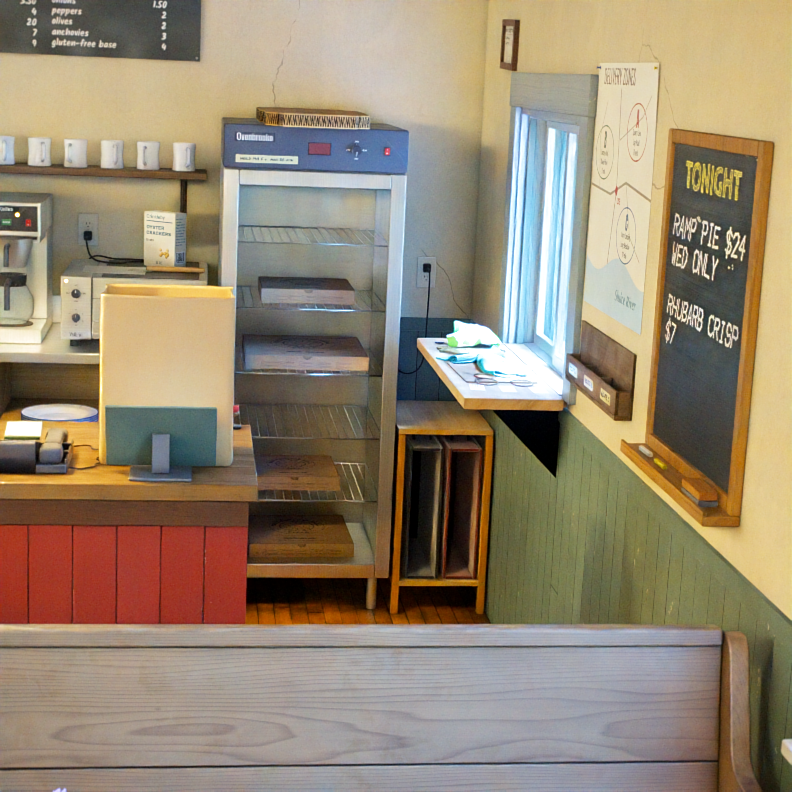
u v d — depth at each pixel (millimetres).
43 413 5430
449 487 5462
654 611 3535
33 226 5216
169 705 2693
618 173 3902
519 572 5001
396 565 5473
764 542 2863
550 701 2777
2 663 2655
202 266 5608
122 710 2683
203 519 3574
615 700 2792
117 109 5649
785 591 2757
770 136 2870
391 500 5407
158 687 2690
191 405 3672
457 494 5888
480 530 5498
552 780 2782
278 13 5649
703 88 3258
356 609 5538
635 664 2794
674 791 2811
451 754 2758
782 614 2760
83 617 3600
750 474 2941
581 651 2781
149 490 3535
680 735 2809
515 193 5148
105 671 2678
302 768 2726
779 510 2792
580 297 4239
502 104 5427
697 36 3304
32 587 3571
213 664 2700
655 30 3611
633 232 3758
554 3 4653
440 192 5850
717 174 3123
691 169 3289
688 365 3285
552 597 4537
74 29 5564
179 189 5733
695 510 3024
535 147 5113
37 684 2664
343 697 2730
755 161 2911
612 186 3957
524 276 5185
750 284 2902
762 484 2878
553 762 2792
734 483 2974
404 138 5161
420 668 2746
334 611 5507
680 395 3335
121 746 2685
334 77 5718
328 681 2726
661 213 3538
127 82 5635
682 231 3336
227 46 5651
